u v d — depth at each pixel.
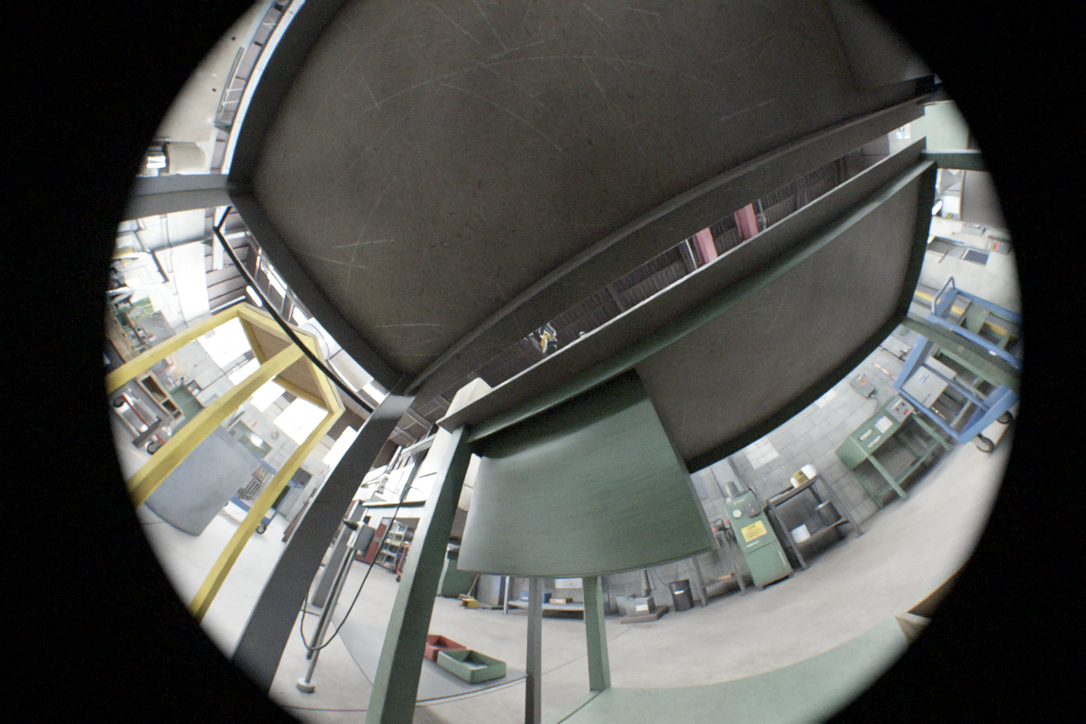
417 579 0.188
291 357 0.298
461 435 0.448
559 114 0.188
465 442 0.447
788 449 2.009
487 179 0.230
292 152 0.141
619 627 1.087
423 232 0.259
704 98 0.162
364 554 0.415
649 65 0.145
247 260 4.467
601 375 0.362
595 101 0.179
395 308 0.319
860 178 0.162
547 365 0.393
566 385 0.399
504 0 0.086
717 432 0.563
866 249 0.241
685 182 0.232
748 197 0.233
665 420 0.501
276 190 0.164
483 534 0.284
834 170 3.616
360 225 0.237
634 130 0.198
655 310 0.340
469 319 0.338
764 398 0.495
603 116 0.190
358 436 0.249
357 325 0.331
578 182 0.238
